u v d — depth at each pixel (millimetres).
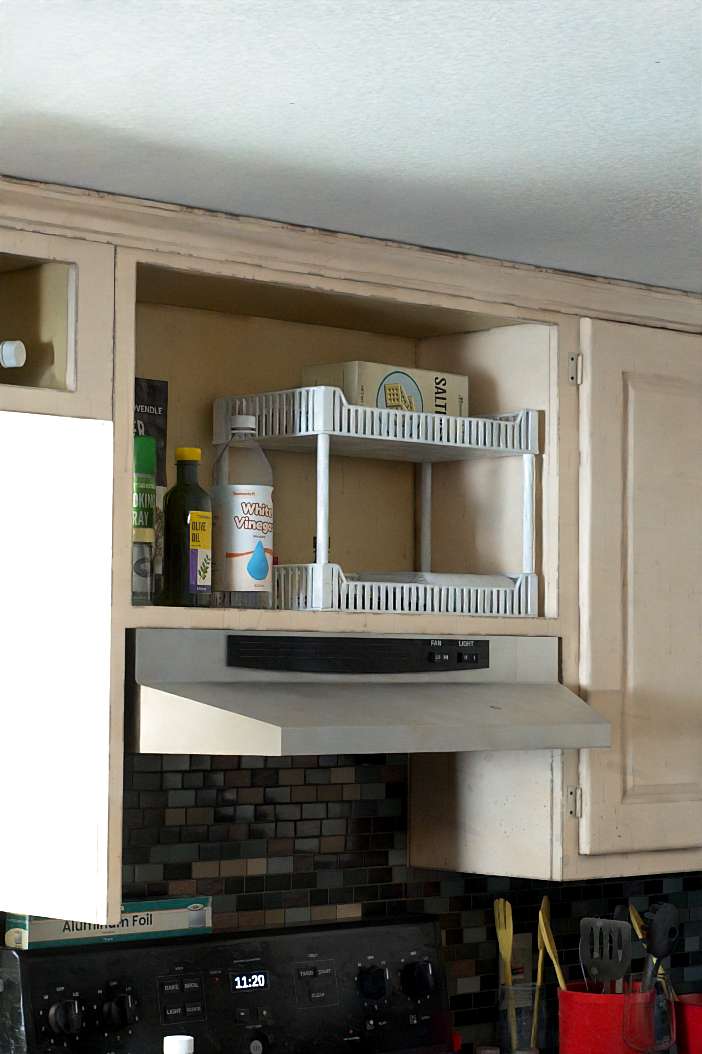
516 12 2125
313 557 3606
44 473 3085
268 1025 3390
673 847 3631
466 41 2225
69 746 3019
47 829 3046
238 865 3504
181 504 3109
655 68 2319
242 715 2929
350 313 3506
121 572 2983
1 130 2609
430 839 3695
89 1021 3192
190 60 2302
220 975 3352
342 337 3662
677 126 2565
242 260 3124
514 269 3423
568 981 3964
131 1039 3230
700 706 3686
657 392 3646
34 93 2439
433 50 2258
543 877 3520
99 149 2701
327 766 3628
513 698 3334
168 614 3030
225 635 3085
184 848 3439
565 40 2218
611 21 2152
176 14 2140
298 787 3587
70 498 3041
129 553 2992
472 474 3663
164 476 3340
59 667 3042
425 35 2205
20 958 3140
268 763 3549
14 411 2885
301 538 3592
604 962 3562
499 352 3632
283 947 3437
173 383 3440
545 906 3762
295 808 3581
